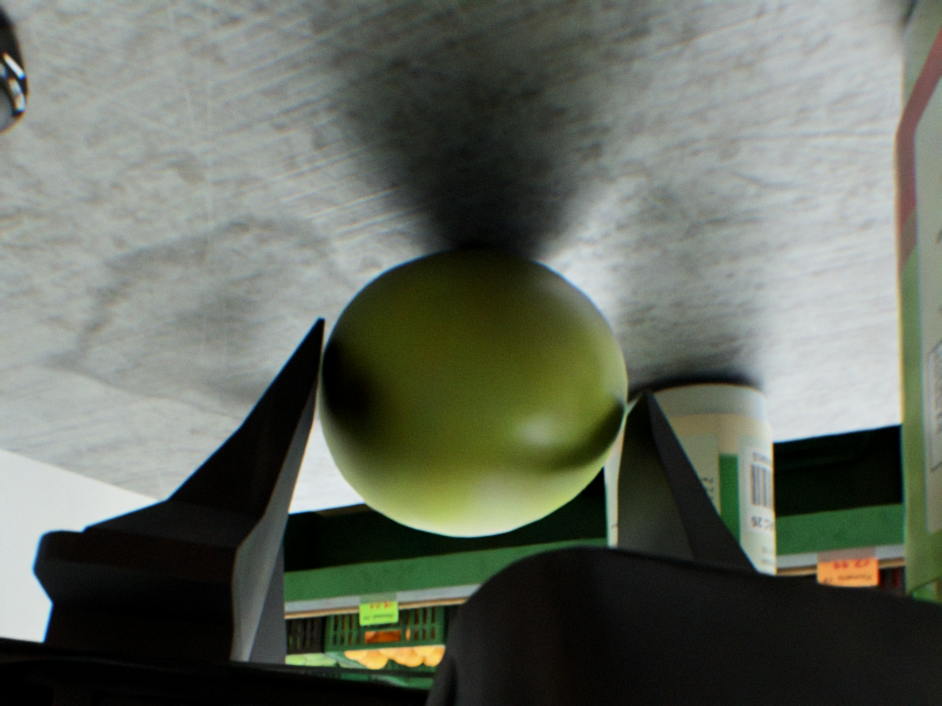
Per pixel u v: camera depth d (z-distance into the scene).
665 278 0.198
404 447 0.161
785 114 0.143
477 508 0.174
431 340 0.152
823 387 0.270
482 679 0.052
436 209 0.168
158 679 0.134
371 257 0.185
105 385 0.251
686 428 0.257
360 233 0.175
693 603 0.053
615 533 0.278
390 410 0.159
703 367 0.251
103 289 0.195
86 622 0.125
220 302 0.203
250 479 0.138
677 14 0.122
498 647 0.052
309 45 0.126
